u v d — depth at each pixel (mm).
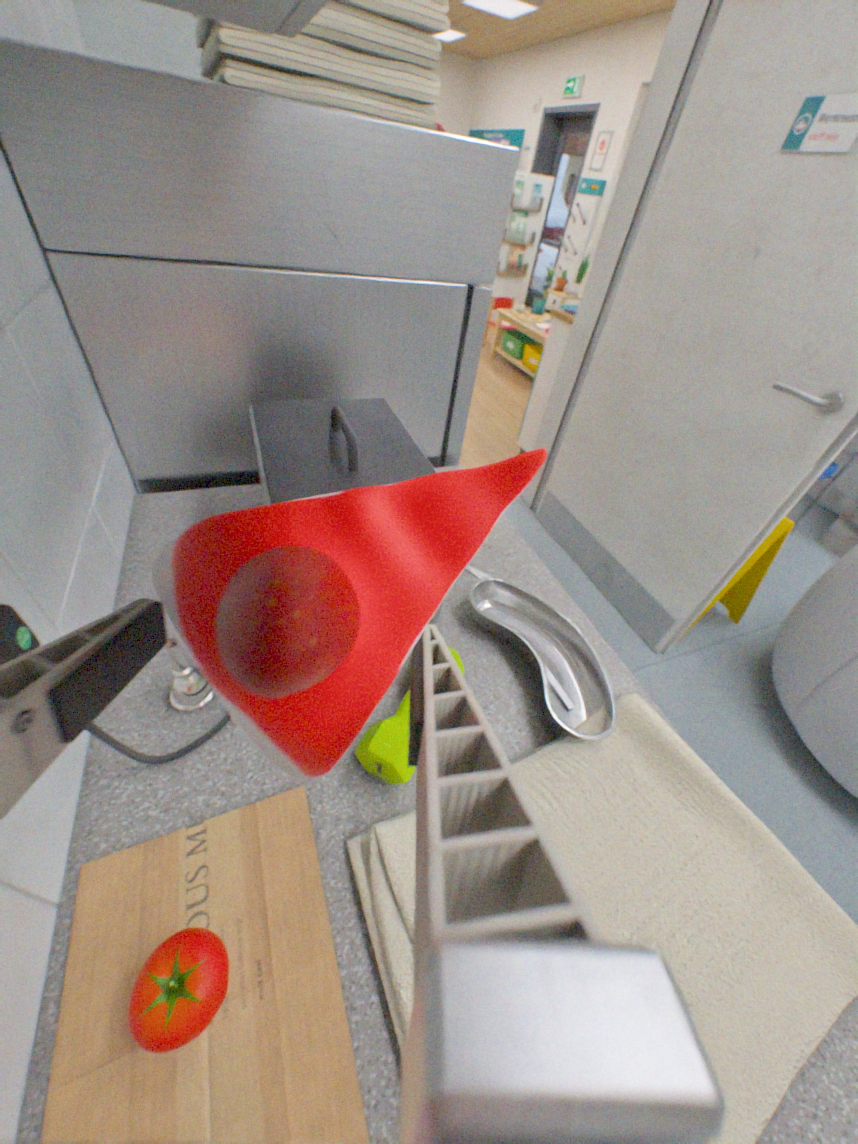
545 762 437
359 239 604
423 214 612
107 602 522
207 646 84
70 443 492
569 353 1967
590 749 452
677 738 452
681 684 1668
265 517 81
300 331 654
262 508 82
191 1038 268
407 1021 295
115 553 577
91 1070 272
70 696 75
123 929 321
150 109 460
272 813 389
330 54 556
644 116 1464
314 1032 295
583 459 1971
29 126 439
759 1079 293
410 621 85
